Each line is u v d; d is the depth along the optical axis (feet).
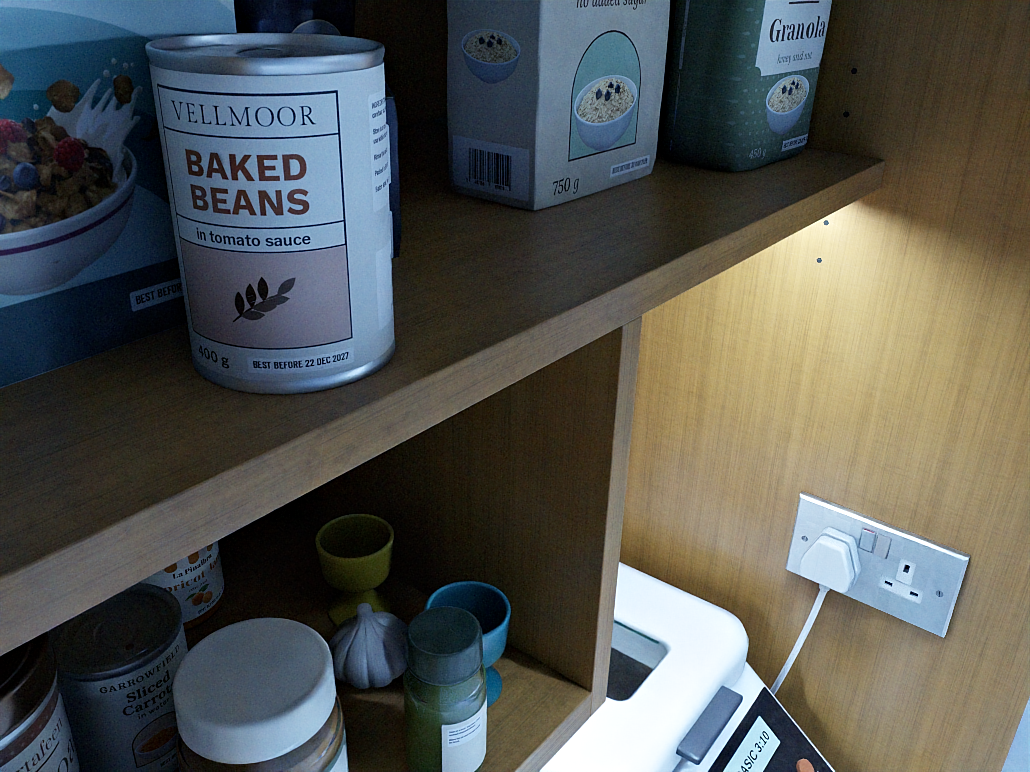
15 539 0.756
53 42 0.938
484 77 1.670
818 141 2.324
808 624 2.756
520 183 1.703
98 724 1.447
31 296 0.994
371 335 1.039
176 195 0.945
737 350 2.682
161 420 0.946
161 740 1.515
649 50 1.852
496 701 1.722
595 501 1.572
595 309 1.321
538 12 1.552
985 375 2.257
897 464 2.484
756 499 2.818
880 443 2.495
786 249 2.478
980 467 2.343
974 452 2.339
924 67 2.111
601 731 2.403
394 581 2.034
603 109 1.782
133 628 1.500
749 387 2.699
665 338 2.831
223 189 0.905
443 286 1.334
